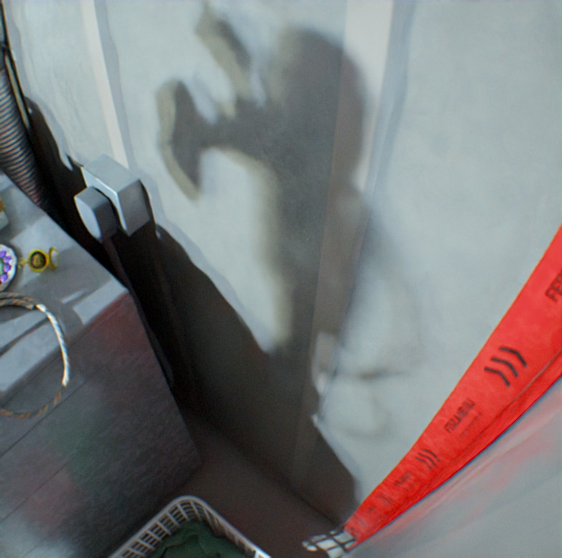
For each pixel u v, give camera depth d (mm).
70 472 890
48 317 710
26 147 1017
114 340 781
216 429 1612
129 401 926
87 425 853
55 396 679
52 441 787
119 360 824
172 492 1435
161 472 1267
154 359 914
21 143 995
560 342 380
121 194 755
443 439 622
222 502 1464
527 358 422
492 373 471
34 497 829
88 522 1087
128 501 1207
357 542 1144
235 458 1553
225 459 1550
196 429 1611
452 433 597
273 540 1391
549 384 339
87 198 770
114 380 843
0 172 913
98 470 981
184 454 1322
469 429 563
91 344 739
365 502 1032
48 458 805
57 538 999
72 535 1057
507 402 480
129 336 809
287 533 1405
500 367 457
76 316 712
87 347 735
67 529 1015
